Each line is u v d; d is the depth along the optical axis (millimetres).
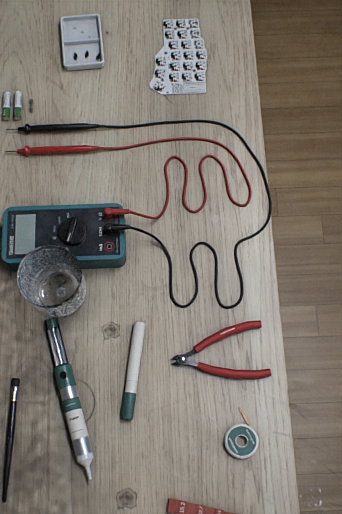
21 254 877
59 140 970
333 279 1746
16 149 965
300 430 1625
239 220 932
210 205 939
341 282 1744
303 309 1720
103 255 877
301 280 1745
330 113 1902
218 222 931
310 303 1725
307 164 1851
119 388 858
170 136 973
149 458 831
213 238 924
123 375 863
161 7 1044
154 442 837
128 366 856
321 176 1839
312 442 1616
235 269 910
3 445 835
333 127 1887
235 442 828
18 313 889
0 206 937
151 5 1045
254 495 818
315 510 1568
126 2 1047
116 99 992
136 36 1027
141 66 1010
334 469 1597
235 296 898
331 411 1640
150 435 840
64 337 879
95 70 1007
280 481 824
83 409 850
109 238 885
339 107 1908
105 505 814
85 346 875
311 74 1942
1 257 913
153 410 850
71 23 1029
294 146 1868
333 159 1856
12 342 876
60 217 894
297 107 1907
